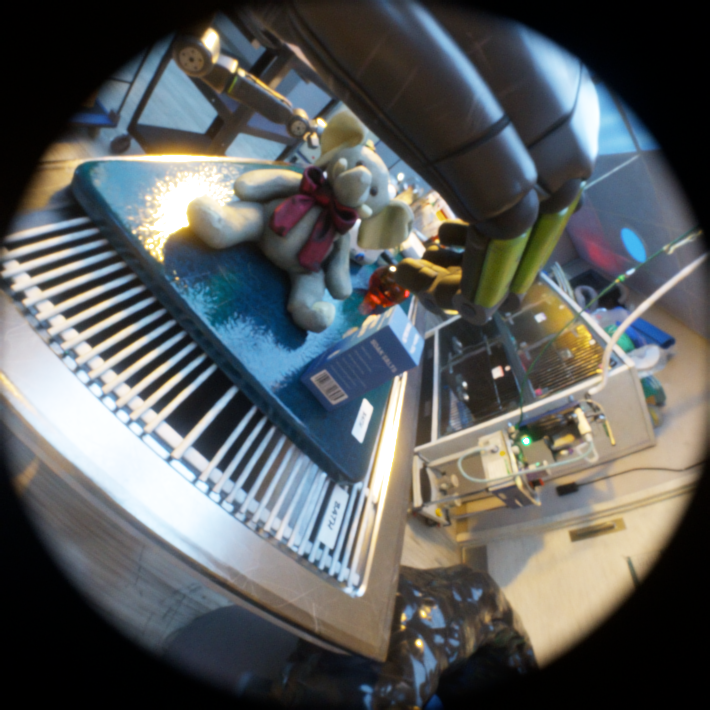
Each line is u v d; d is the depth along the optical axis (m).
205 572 0.201
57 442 0.161
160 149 1.375
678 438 1.619
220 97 1.154
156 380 0.359
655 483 1.546
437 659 0.298
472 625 0.370
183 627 0.745
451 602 0.391
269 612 0.226
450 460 2.029
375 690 0.271
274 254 0.374
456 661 0.325
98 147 1.270
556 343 2.211
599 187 2.434
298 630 0.262
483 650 0.489
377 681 0.279
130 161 0.278
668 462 1.570
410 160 0.058
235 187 0.328
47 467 0.686
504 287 0.080
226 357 0.283
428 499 1.902
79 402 0.184
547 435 1.536
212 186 0.376
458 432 2.130
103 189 0.238
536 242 0.077
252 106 0.632
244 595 0.210
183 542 0.194
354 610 0.274
